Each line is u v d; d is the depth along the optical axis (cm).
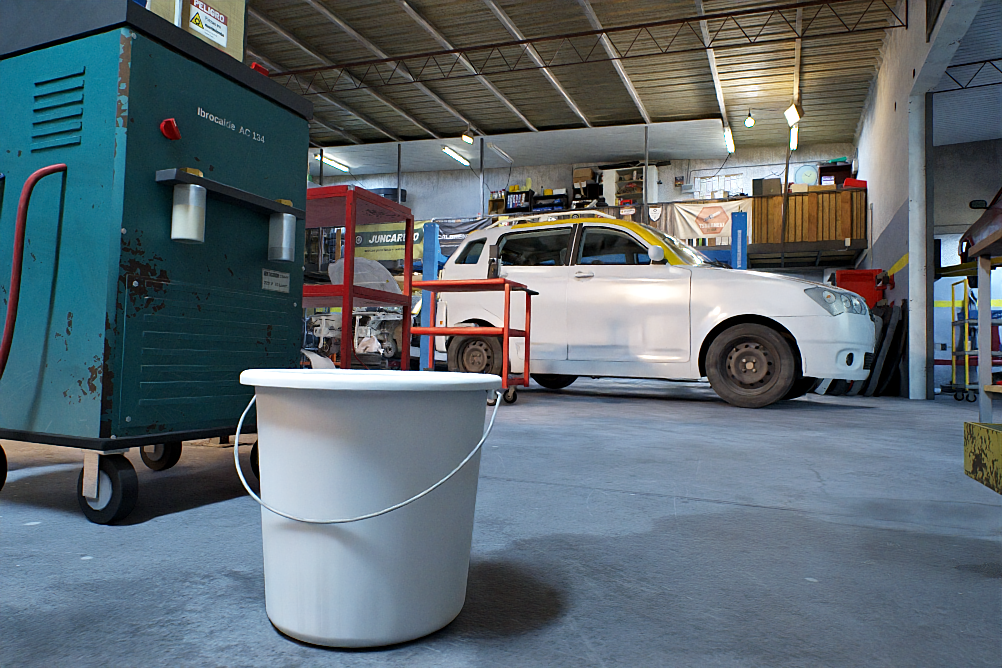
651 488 154.6
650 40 913.3
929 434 306.0
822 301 452.1
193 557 93.5
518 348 574.0
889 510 136.7
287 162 146.3
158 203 116.2
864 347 467.8
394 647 66.0
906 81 731.8
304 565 64.9
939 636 72.2
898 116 781.8
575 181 1450.5
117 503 108.4
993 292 1158.1
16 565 88.1
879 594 85.3
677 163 1394.1
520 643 67.7
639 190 1383.0
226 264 130.4
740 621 75.1
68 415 110.9
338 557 64.0
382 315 1088.0
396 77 1114.0
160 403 116.4
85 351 110.0
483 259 603.0
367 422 63.5
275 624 68.0
